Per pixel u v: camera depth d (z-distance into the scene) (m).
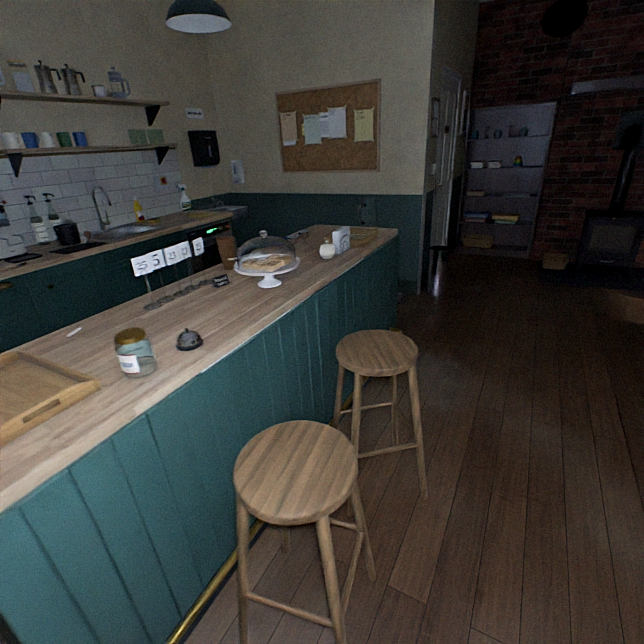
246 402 1.339
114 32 3.027
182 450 1.097
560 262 4.258
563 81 4.150
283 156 3.905
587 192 4.168
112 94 3.091
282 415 1.580
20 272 2.200
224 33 3.686
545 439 1.970
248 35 3.581
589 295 3.622
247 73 3.740
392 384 1.759
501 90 4.442
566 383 2.393
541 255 4.635
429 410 2.228
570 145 4.073
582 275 4.106
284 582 1.396
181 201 3.749
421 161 3.306
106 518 0.909
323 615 1.292
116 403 0.946
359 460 1.909
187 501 1.151
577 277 4.060
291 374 1.591
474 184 4.962
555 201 4.342
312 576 1.410
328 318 1.823
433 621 1.259
